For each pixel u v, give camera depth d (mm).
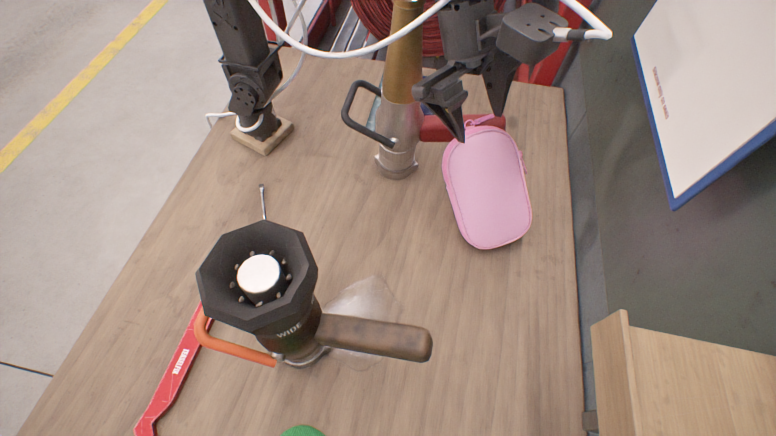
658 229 351
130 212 1647
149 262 542
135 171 1768
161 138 1882
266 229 305
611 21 548
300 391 455
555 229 582
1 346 1339
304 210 594
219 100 2036
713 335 268
